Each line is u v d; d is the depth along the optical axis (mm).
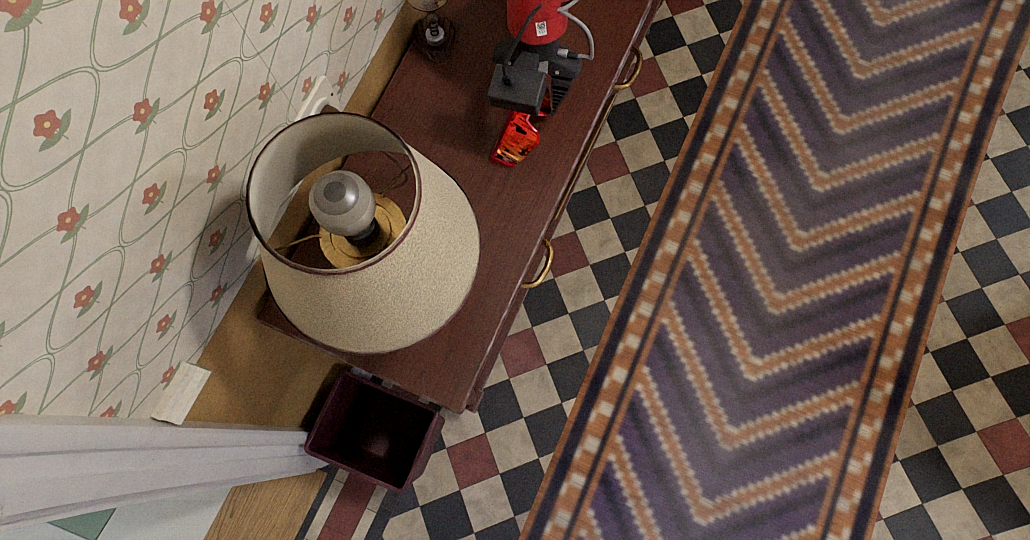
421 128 1021
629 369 1741
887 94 1959
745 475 1677
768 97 1952
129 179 603
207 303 822
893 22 2020
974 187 1892
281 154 650
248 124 744
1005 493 1684
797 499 1665
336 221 600
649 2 1085
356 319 658
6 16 445
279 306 741
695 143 1911
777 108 1943
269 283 721
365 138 724
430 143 1015
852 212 1863
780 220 1854
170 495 954
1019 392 1748
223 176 740
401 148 752
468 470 1674
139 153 601
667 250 1827
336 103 913
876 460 1692
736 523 1648
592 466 1677
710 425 1707
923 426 1721
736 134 1920
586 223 1849
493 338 939
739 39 2000
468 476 1671
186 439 860
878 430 1711
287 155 669
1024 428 1725
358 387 1551
